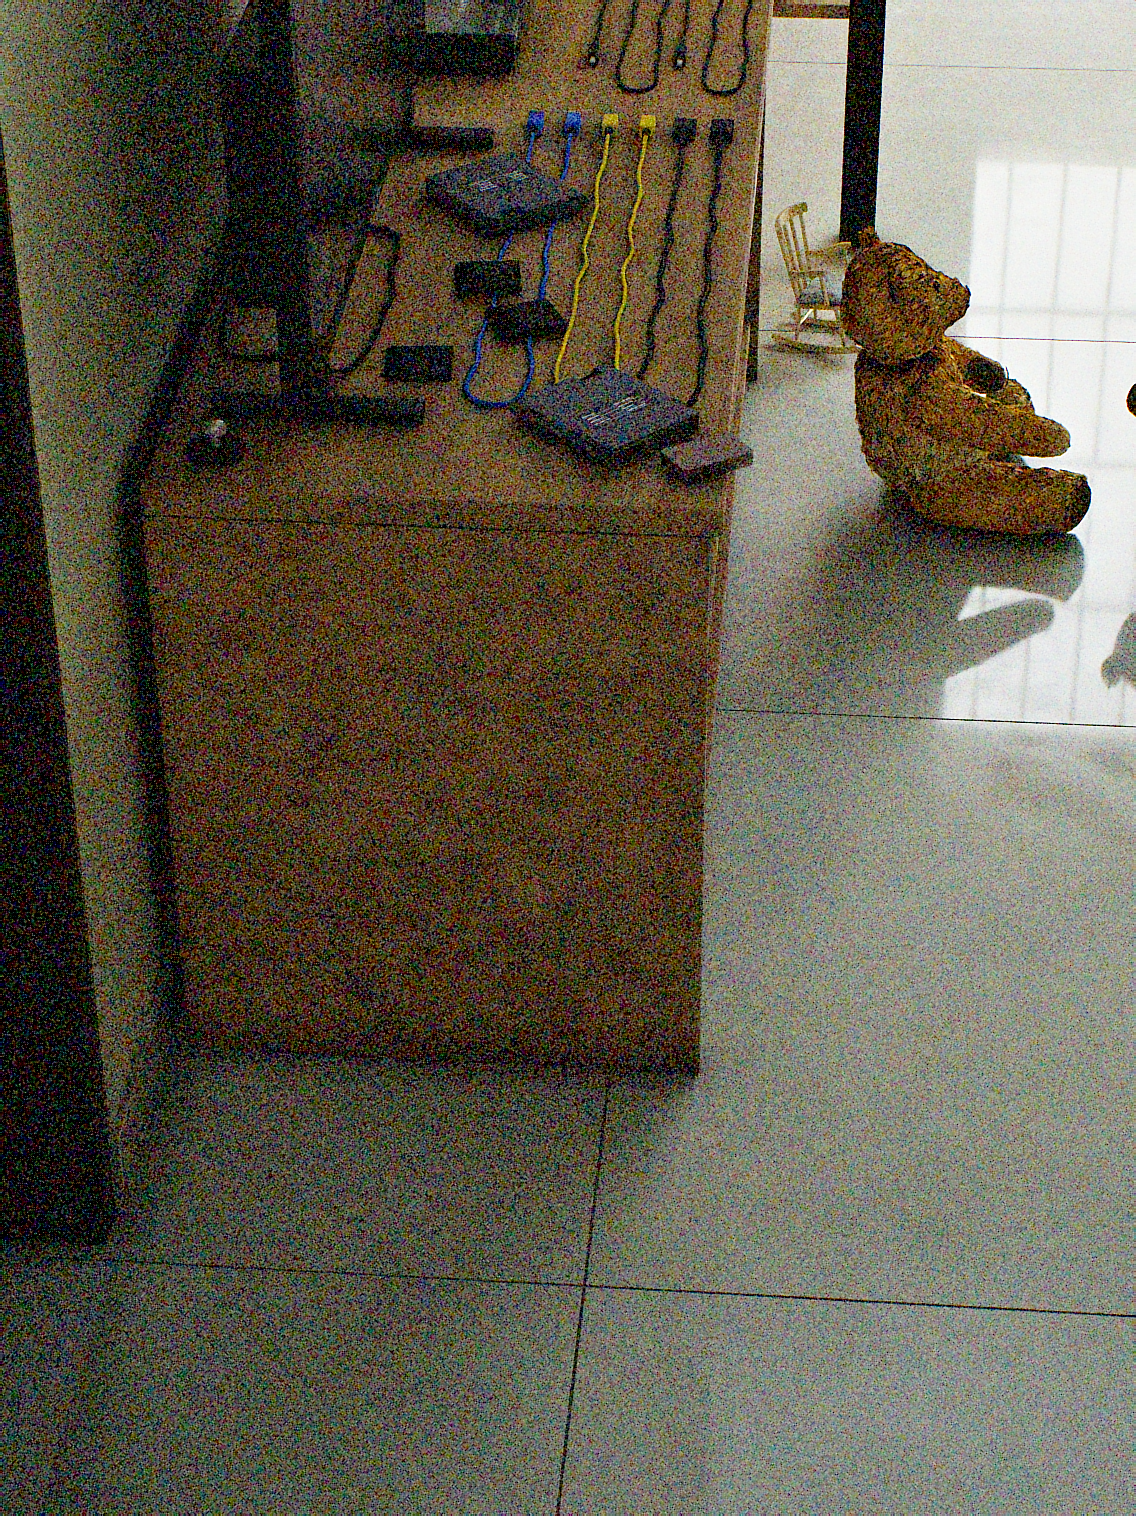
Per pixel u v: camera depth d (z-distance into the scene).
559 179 3.029
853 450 3.757
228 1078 2.840
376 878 2.756
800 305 3.943
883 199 4.316
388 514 2.561
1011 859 3.100
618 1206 2.702
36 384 2.305
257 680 2.656
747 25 3.347
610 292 2.846
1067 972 2.957
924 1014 2.908
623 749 2.663
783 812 3.165
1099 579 3.520
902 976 2.953
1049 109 4.556
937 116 4.538
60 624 2.408
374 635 2.623
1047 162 4.410
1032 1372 2.544
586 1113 2.799
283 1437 2.491
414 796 2.706
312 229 2.519
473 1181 2.729
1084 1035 2.883
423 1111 2.803
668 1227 2.681
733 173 3.049
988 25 4.809
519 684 2.637
